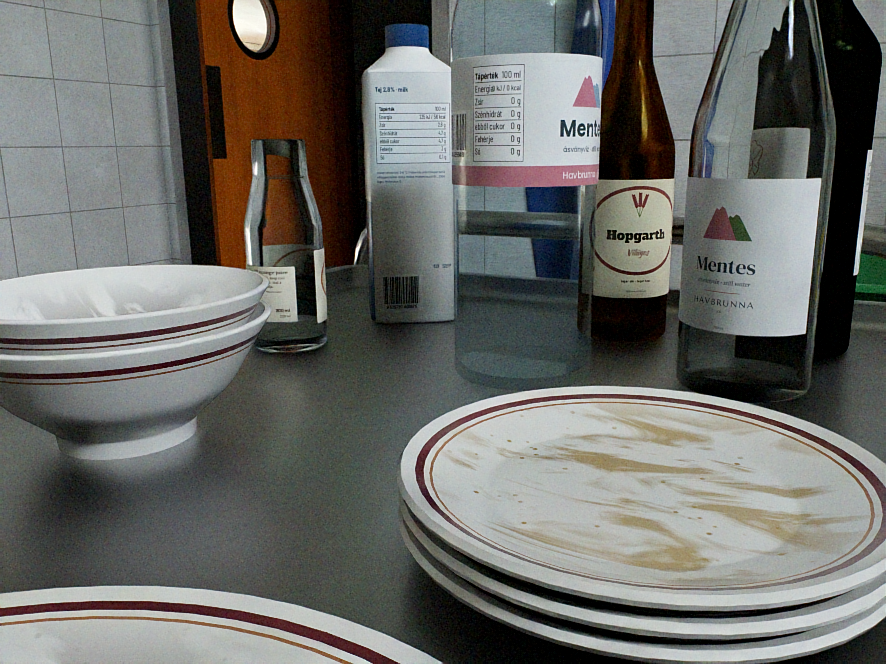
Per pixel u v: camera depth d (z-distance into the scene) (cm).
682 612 20.1
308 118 349.5
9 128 220.7
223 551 27.8
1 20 215.6
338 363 51.6
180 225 273.3
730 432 31.2
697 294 43.3
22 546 28.2
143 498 32.0
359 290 77.7
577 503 25.9
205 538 28.7
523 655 21.9
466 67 42.5
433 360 52.1
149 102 263.4
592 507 25.7
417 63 58.8
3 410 43.0
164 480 33.7
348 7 356.7
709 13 180.5
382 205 60.3
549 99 41.3
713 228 41.7
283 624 19.6
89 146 244.4
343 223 379.5
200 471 34.6
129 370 31.9
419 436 29.3
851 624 20.1
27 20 222.2
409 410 42.3
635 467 28.8
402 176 60.0
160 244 273.8
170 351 32.3
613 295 55.4
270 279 52.6
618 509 25.5
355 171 375.0
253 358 53.1
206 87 283.9
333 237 375.8
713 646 19.5
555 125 41.7
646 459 29.5
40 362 30.6
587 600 20.6
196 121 270.1
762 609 20.1
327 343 56.9
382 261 61.4
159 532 29.2
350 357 53.1
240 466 35.1
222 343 34.3
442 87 58.8
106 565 26.9
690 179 43.3
